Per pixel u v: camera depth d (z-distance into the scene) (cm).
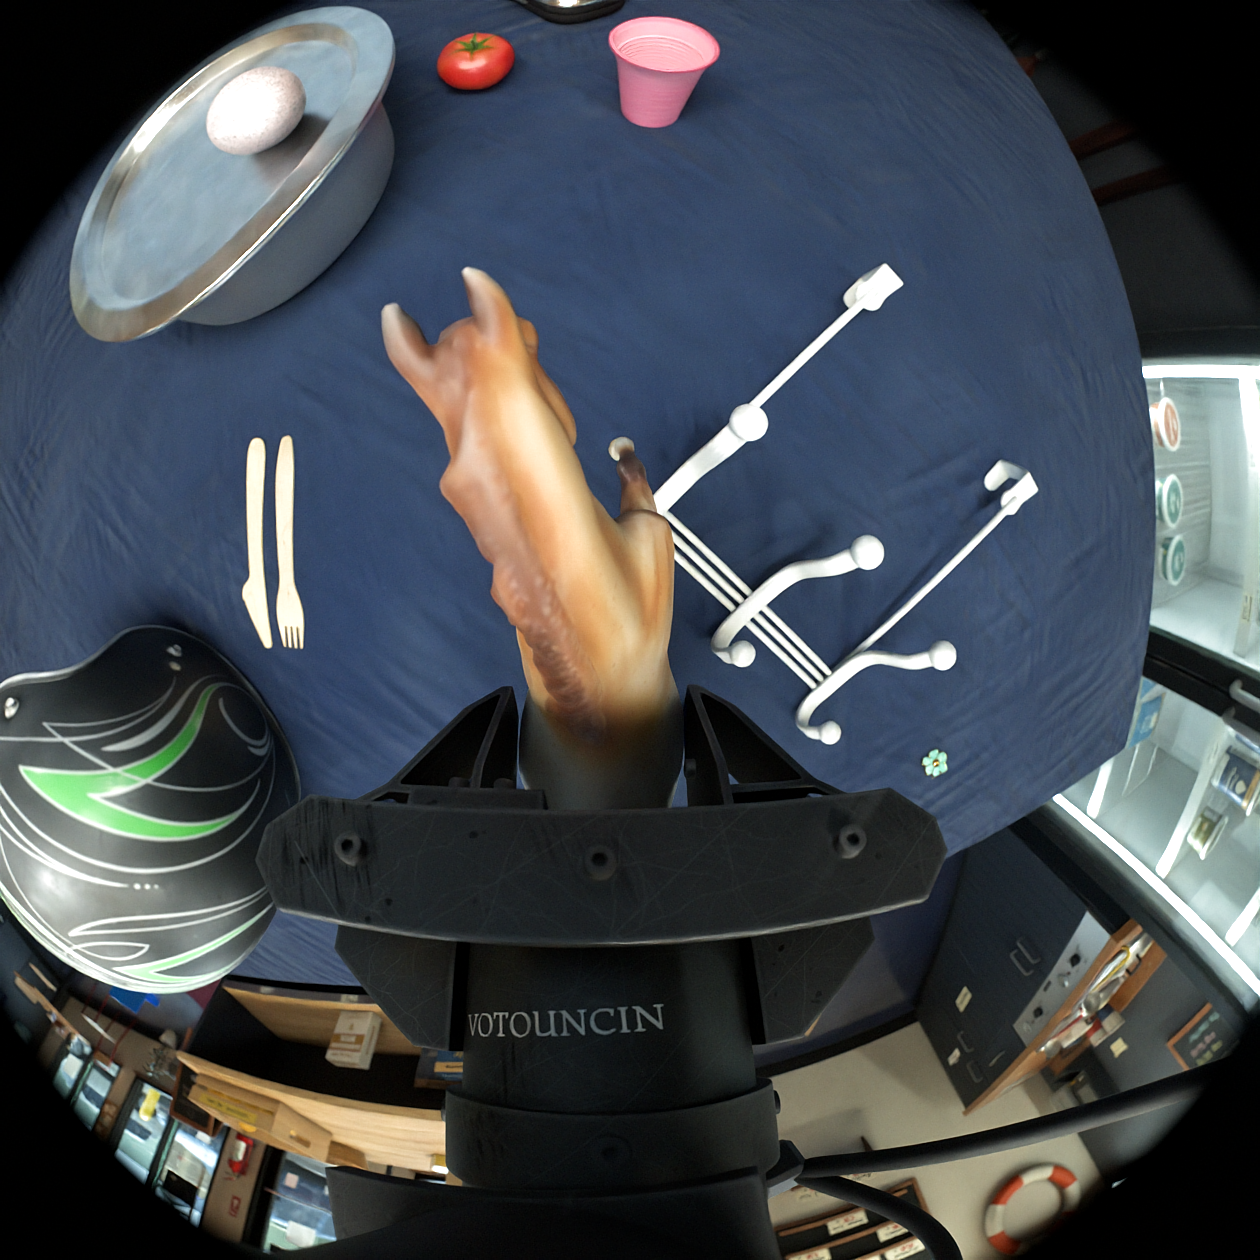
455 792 7.4
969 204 24.0
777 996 7.3
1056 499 33.5
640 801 12.6
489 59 15.6
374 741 35.2
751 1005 7.7
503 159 22.2
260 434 26.9
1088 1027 94.8
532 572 6.7
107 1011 215.8
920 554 34.1
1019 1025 110.3
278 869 5.7
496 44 14.8
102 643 29.6
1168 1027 62.5
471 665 33.9
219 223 13.5
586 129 21.8
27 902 8.9
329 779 36.0
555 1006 6.1
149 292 13.8
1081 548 35.3
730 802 9.5
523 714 13.6
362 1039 92.0
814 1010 7.1
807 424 30.5
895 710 38.4
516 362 5.9
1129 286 63.3
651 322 27.6
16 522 23.1
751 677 36.1
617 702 10.5
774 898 6.0
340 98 11.7
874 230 25.5
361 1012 101.6
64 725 14.2
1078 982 84.2
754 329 28.1
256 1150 143.0
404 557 31.1
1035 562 35.3
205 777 21.7
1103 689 41.7
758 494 31.8
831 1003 199.5
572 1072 5.2
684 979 6.6
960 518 33.4
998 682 38.9
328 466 28.4
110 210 9.7
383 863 6.0
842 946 8.0
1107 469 32.8
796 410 30.1
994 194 23.3
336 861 5.9
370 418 27.8
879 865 6.3
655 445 30.3
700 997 6.5
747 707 36.9
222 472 27.2
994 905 137.4
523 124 21.1
